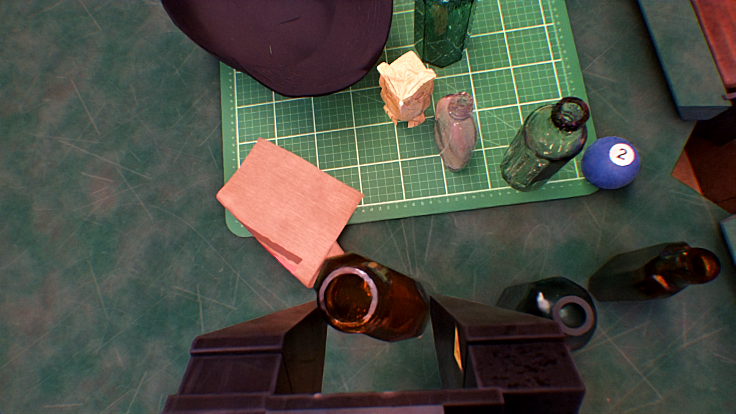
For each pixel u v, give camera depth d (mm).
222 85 595
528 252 511
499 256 514
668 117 526
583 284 498
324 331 201
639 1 521
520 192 523
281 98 582
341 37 500
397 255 527
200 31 560
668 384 468
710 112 499
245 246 549
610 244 503
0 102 633
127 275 558
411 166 544
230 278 543
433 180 537
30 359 549
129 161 591
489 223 523
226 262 548
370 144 555
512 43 563
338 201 540
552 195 518
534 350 115
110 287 557
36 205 593
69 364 543
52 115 619
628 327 484
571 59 550
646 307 486
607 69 546
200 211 565
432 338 503
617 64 546
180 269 552
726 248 489
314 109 573
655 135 523
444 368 169
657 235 500
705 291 483
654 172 515
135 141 596
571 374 108
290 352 129
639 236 502
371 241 534
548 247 510
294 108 577
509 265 511
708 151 599
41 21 654
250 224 533
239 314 533
